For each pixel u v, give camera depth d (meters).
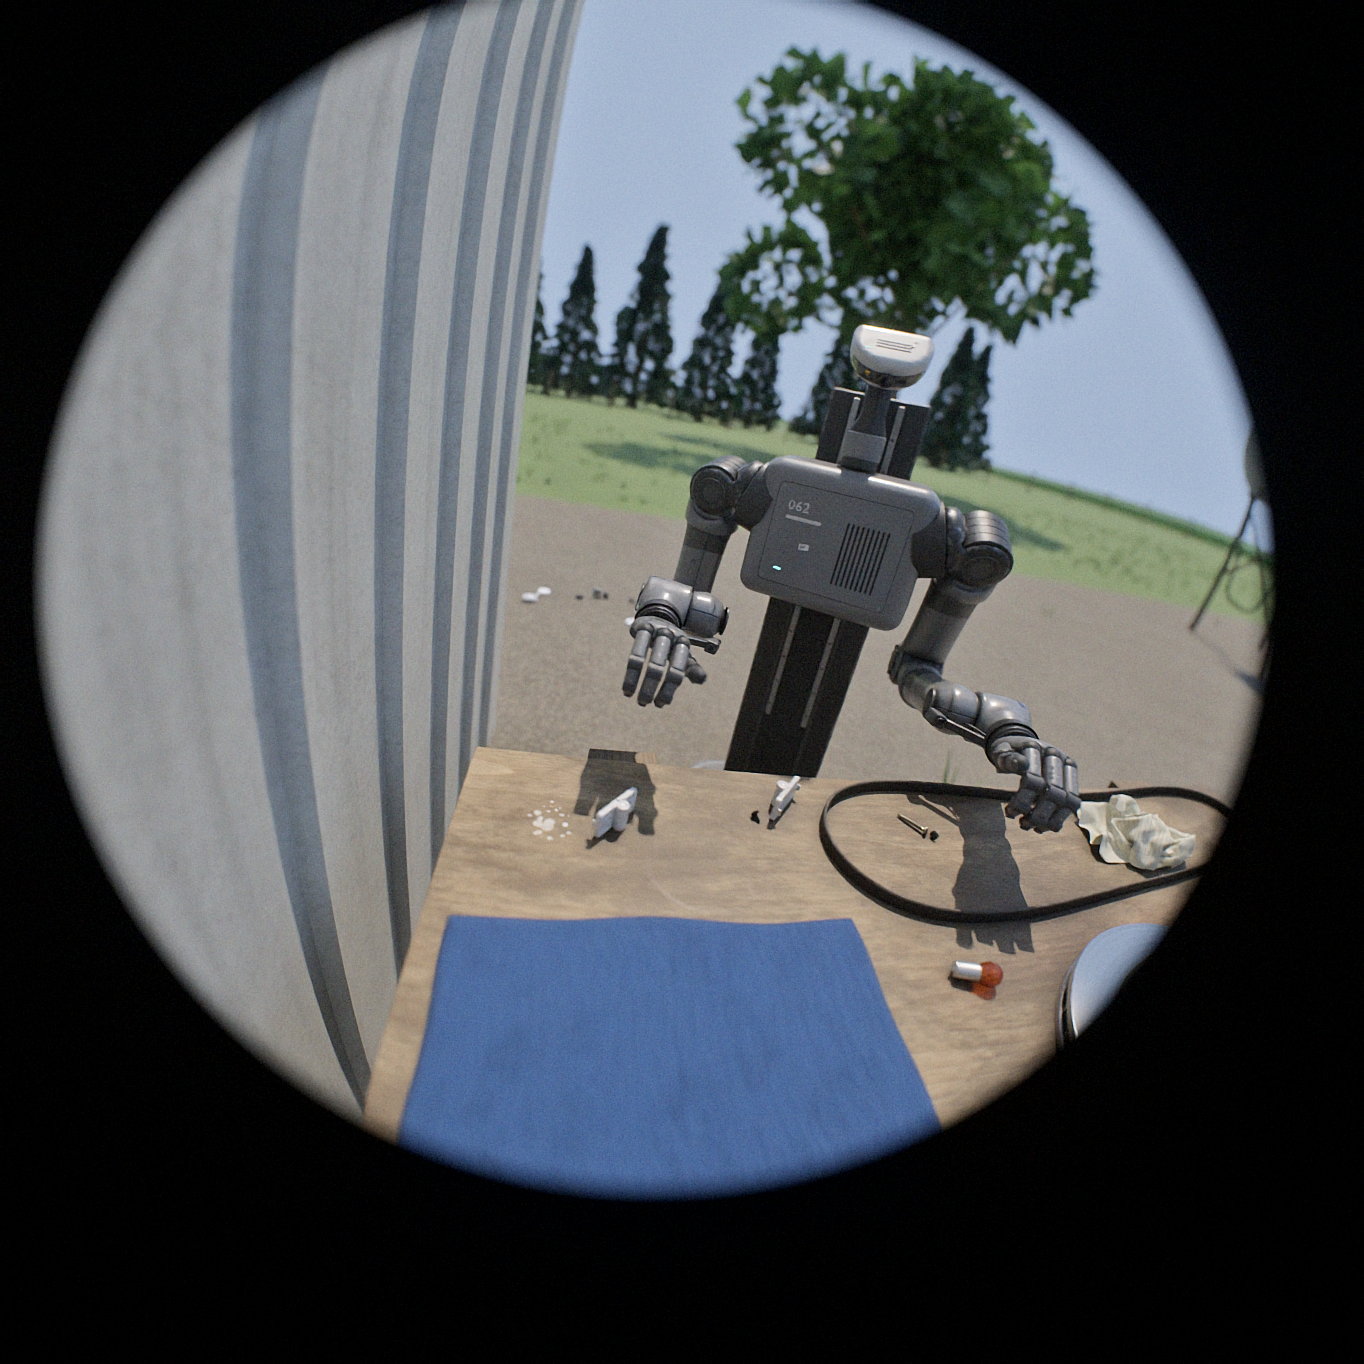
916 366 0.759
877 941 0.456
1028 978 0.424
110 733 0.221
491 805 0.539
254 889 0.369
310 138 0.272
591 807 0.563
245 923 0.354
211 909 0.310
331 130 0.317
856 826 0.601
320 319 0.373
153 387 0.226
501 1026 0.340
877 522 0.837
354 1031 0.563
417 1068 0.299
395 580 0.604
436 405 0.694
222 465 0.293
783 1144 0.287
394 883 0.761
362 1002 0.636
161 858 0.260
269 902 0.393
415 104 0.433
